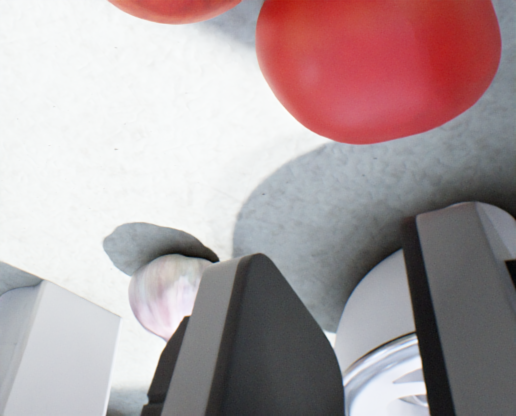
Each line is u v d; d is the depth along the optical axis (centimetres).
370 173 21.2
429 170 20.5
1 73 22.1
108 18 19.4
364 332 19.7
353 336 20.3
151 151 23.0
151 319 24.4
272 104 20.2
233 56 19.3
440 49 10.7
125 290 30.1
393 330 18.3
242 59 19.3
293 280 26.4
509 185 20.2
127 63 20.5
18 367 26.7
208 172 23.1
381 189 21.6
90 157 24.1
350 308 21.8
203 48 19.3
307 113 12.8
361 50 11.2
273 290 5.6
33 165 25.2
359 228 23.2
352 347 20.0
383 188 21.6
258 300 5.3
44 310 29.6
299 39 12.0
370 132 12.3
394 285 19.8
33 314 29.2
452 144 19.6
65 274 30.4
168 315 23.7
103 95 21.7
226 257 26.4
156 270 24.8
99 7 19.2
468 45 10.8
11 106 23.2
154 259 26.0
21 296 31.5
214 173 23.0
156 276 24.5
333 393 5.6
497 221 18.6
